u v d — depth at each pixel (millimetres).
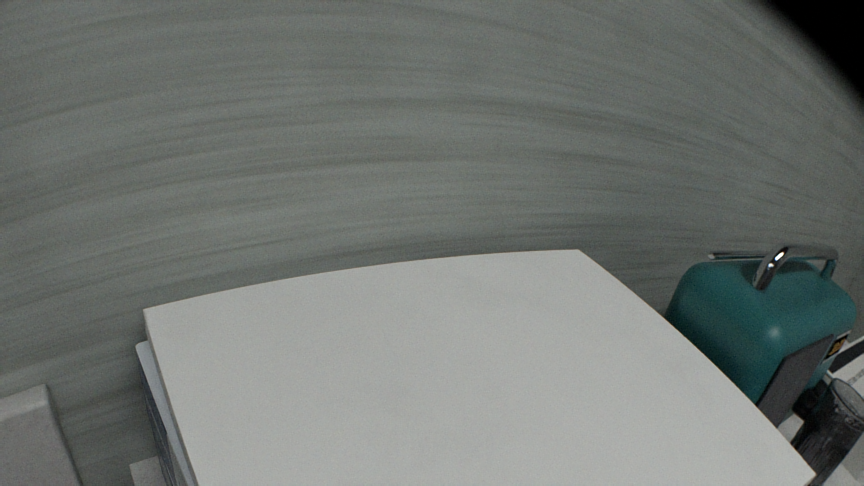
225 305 255
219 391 216
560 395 238
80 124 176
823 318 290
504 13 210
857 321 798
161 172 214
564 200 336
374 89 226
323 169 252
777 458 234
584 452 217
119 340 269
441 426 216
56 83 156
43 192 190
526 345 259
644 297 467
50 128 170
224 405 212
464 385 234
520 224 337
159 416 228
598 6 218
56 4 127
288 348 238
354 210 279
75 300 239
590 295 305
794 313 269
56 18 132
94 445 310
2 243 196
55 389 268
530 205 328
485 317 271
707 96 300
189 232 245
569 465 211
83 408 287
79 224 212
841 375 422
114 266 237
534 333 267
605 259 402
